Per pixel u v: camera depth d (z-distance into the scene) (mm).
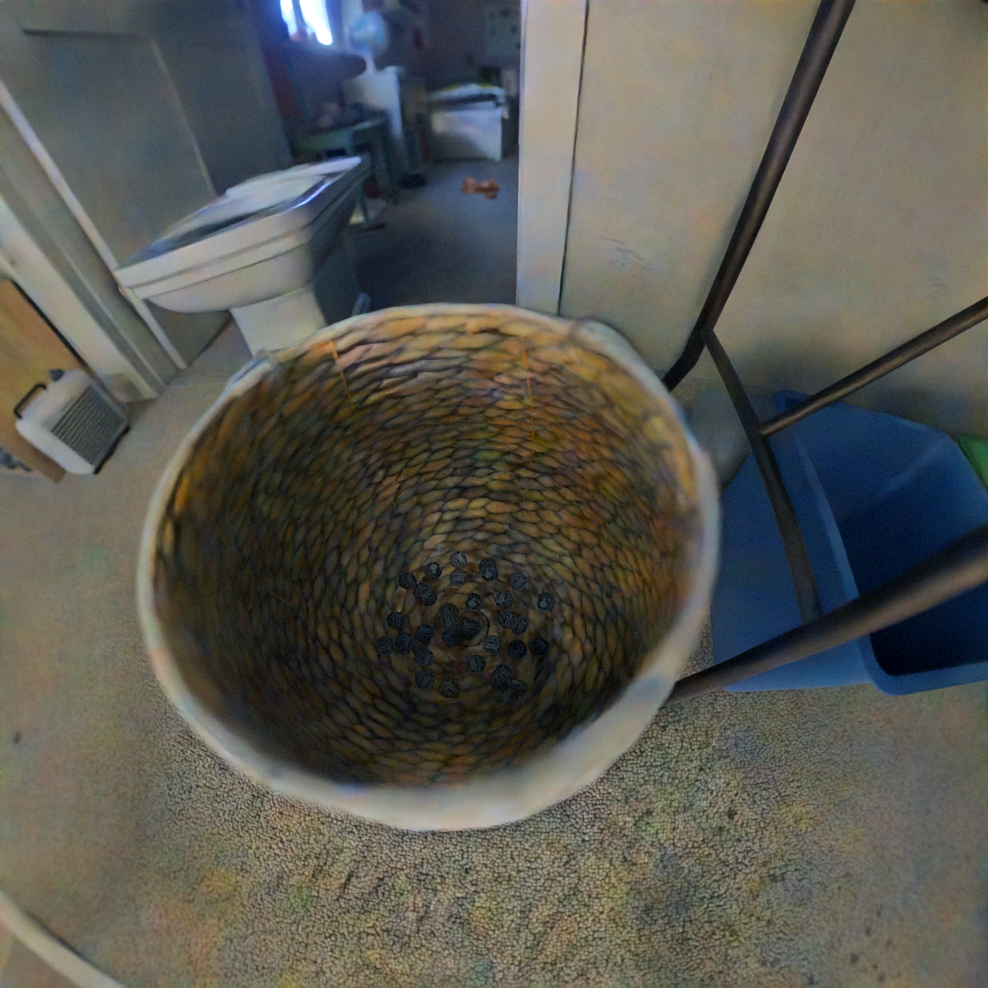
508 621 453
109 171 445
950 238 275
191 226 476
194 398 750
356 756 276
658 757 362
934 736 309
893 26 139
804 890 240
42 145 300
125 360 642
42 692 351
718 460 616
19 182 300
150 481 606
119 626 434
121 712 359
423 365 308
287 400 250
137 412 740
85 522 547
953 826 234
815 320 456
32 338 494
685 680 333
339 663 379
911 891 206
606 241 433
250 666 236
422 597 470
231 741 89
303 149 1102
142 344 677
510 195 1670
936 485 319
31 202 331
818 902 228
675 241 414
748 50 203
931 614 301
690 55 222
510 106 2209
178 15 412
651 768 355
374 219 1477
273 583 328
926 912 186
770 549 333
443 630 452
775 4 162
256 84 739
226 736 90
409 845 310
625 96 273
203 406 729
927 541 325
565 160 339
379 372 299
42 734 314
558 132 312
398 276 1043
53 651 392
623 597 386
